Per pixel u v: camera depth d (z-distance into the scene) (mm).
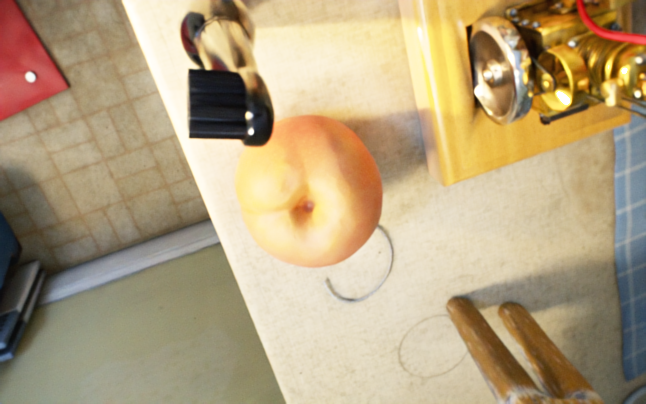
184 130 320
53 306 1225
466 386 449
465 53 298
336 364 414
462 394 452
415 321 411
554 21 269
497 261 401
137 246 1328
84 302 1202
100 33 1132
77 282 1263
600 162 381
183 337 995
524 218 389
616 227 404
